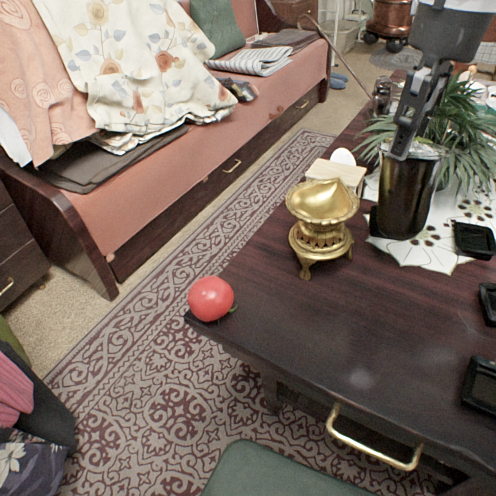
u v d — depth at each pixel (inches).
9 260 45.19
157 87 42.94
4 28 29.87
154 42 41.51
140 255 54.28
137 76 40.15
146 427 38.03
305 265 20.84
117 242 47.42
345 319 19.55
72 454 32.89
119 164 43.47
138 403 40.07
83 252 43.75
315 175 25.60
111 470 34.64
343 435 16.45
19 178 40.97
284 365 17.79
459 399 15.87
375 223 24.35
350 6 160.99
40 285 53.07
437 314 19.43
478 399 15.24
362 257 22.88
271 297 20.92
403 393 16.39
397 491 31.89
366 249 23.39
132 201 47.28
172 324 47.68
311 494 19.22
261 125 70.95
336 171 25.81
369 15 163.71
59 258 51.12
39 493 26.63
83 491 33.25
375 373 17.22
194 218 64.41
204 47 49.89
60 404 33.38
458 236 22.62
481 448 14.22
